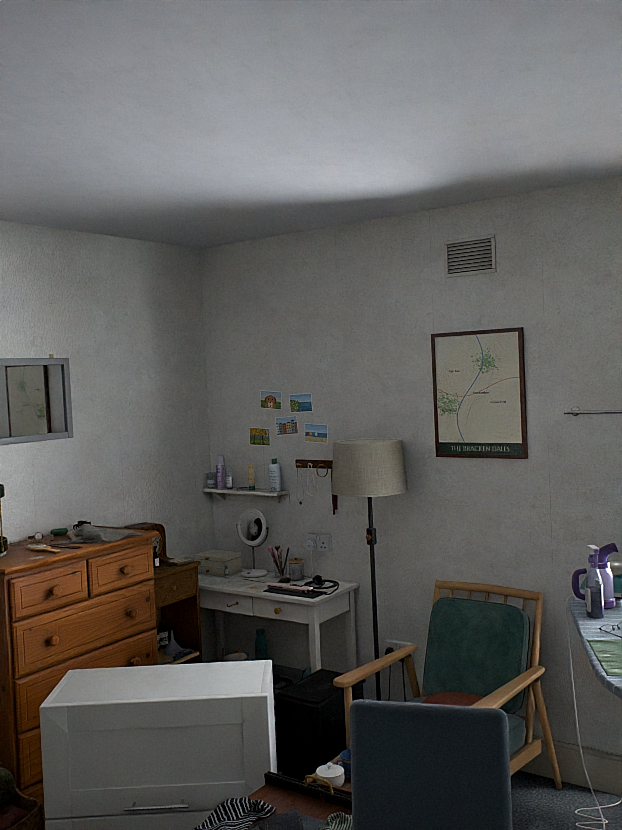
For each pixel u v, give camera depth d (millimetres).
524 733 3452
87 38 1823
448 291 3883
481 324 3799
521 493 3738
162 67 2006
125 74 2041
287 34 1846
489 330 3752
